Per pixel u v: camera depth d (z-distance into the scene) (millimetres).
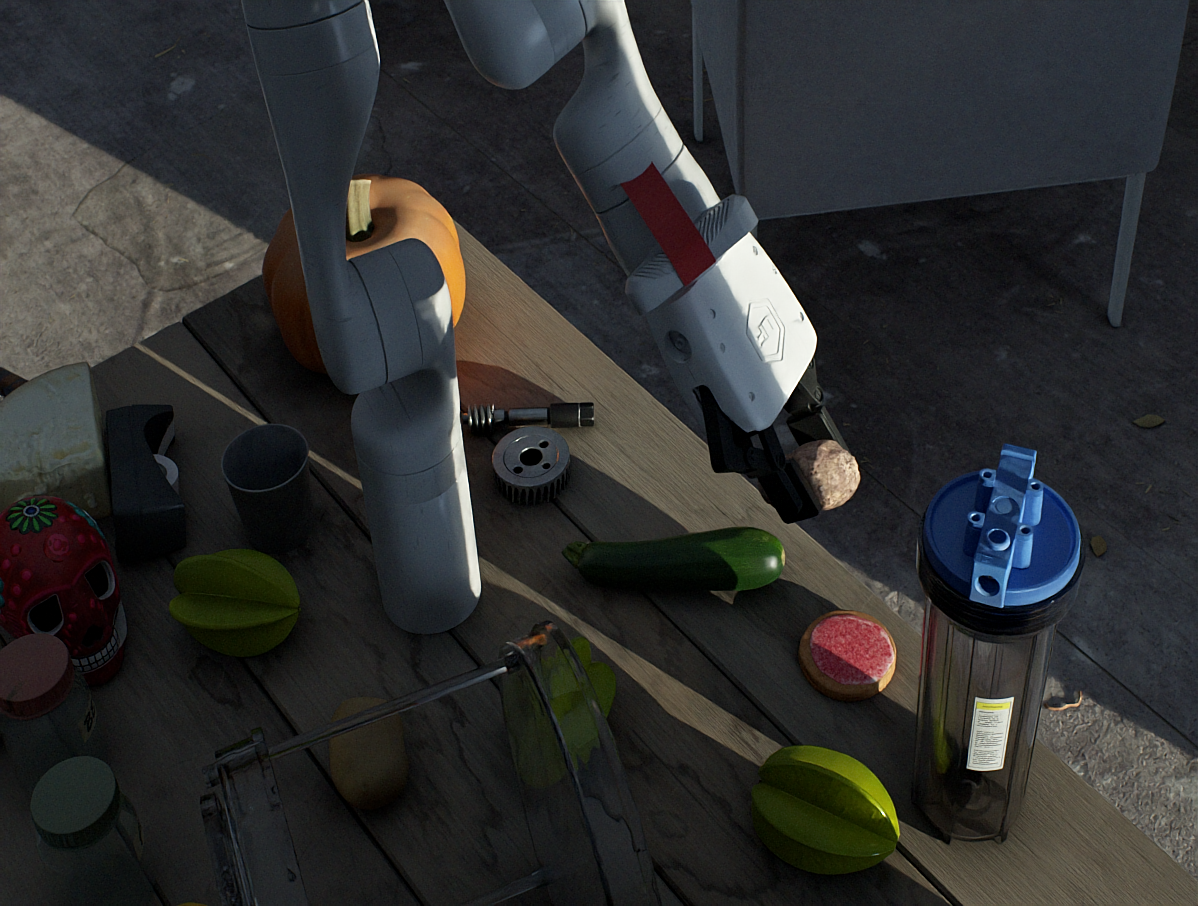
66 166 3469
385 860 1350
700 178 1072
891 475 2740
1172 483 2695
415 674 1476
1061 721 2392
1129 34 2579
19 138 3549
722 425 1088
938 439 2791
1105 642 2484
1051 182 2737
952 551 1170
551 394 1715
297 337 1691
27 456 1581
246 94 3618
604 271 3140
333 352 1310
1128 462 2732
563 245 3200
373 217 1717
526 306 1812
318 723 1446
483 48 1020
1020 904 1292
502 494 1618
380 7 3836
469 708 1448
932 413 2834
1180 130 3346
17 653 1365
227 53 3736
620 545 1516
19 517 1452
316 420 1706
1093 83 2623
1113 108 2655
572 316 3057
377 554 1474
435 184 3357
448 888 1328
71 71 3719
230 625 1455
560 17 1022
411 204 1713
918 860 1323
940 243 3143
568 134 1050
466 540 1474
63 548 1438
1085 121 2664
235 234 3279
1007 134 2664
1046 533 1177
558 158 3395
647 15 3750
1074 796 1355
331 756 1367
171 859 1360
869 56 2554
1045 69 2598
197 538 1603
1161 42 2596
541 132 3461
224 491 1644
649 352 2978
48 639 1373
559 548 1569
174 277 3197
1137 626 2501
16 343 3089
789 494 1120
